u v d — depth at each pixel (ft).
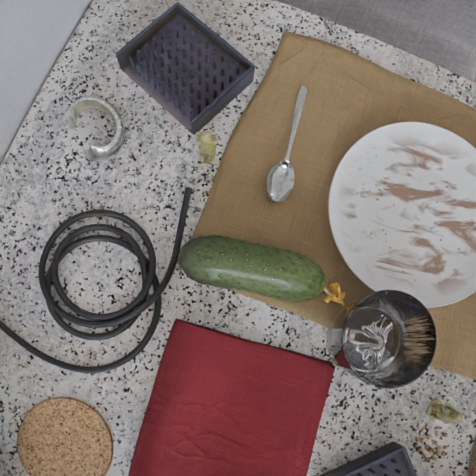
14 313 1.816
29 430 1.722
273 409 1.776
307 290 1.743
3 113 1.810
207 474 1.711
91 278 1.852
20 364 1.783
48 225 1.880
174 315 1.840
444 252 1.892
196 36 1.981
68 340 1.807
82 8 2.034
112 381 1.788
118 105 1.977
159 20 1.939
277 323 1.849
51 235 1.854
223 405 1.745
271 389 1.786
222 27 2.057
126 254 1.873
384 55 2.064
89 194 1.908
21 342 1.774
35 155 1.928
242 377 1.767
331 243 1.903
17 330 1.805
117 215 1.873
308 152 1.964
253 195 1.921
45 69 1.971
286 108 1.990
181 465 1.670
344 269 1.886
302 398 1.789
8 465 1.712
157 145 1.953
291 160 1.955
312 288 1.742
